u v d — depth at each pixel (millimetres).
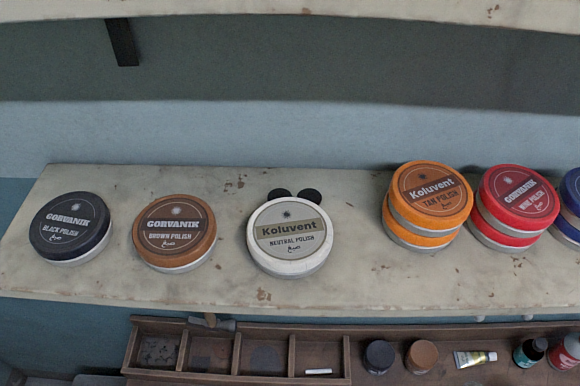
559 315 872
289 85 438
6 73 424
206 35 394
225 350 910
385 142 495
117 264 416
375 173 516
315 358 906
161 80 434
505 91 432
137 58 405
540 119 458
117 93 447
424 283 407
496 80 422
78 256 400
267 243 404
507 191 417
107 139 500
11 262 412
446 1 167
